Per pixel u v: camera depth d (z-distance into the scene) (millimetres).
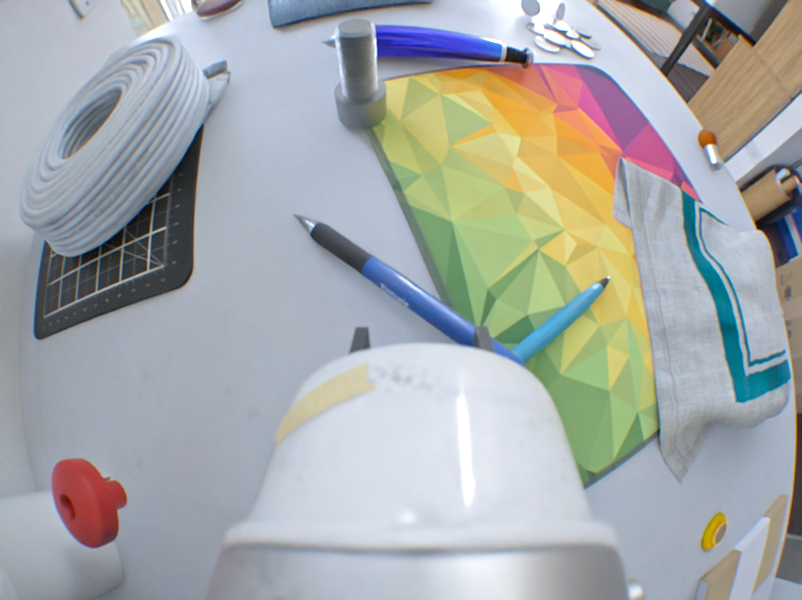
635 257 162
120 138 116
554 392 144
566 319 143
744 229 179
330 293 157
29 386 135
